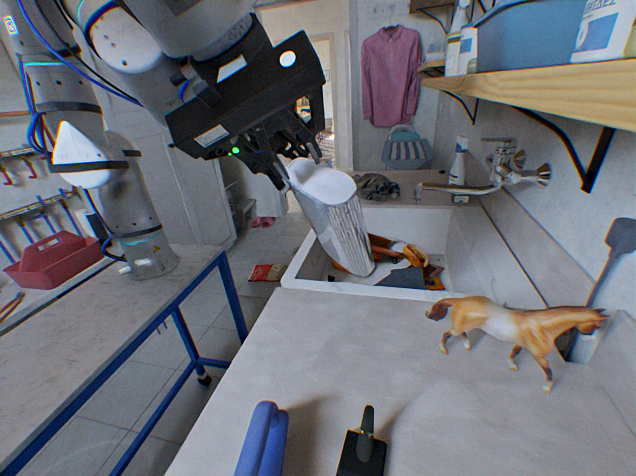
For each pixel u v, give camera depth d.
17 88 1.511
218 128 0.213
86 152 0.650
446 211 1.070
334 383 0.477
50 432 0.513
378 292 0.674
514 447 0.374
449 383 0.460
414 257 1.059
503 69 0.444
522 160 0.753
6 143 1.478
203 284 2.330
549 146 0.637
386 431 0.404
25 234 1.573
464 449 0.377
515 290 0.640
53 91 0.598
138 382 1.556
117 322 0.714
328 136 8.850
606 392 0.424
